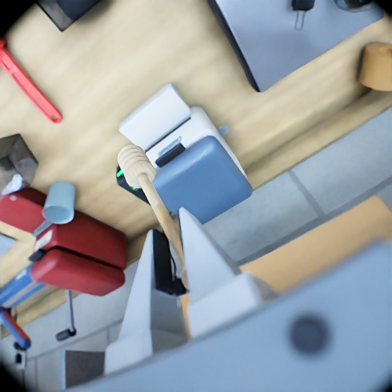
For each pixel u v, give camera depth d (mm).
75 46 325
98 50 340
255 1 302
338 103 540
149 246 104
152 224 706
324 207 490
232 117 500
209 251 79
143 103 427
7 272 699
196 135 398
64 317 784
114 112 424
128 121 421
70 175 500
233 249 560
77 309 766
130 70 377
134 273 699
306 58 387
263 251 519
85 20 303
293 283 334
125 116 436
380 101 504
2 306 766
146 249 104
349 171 495
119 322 641
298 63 391
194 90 434
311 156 556
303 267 337
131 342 72
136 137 445
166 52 371
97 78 371
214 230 616
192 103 452
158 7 318
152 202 129
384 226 301
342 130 526
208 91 442
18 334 607
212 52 389
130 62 367
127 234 711
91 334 677
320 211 492
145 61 373
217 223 622
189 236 91
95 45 333
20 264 685
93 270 527
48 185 502
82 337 692
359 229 318
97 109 411
